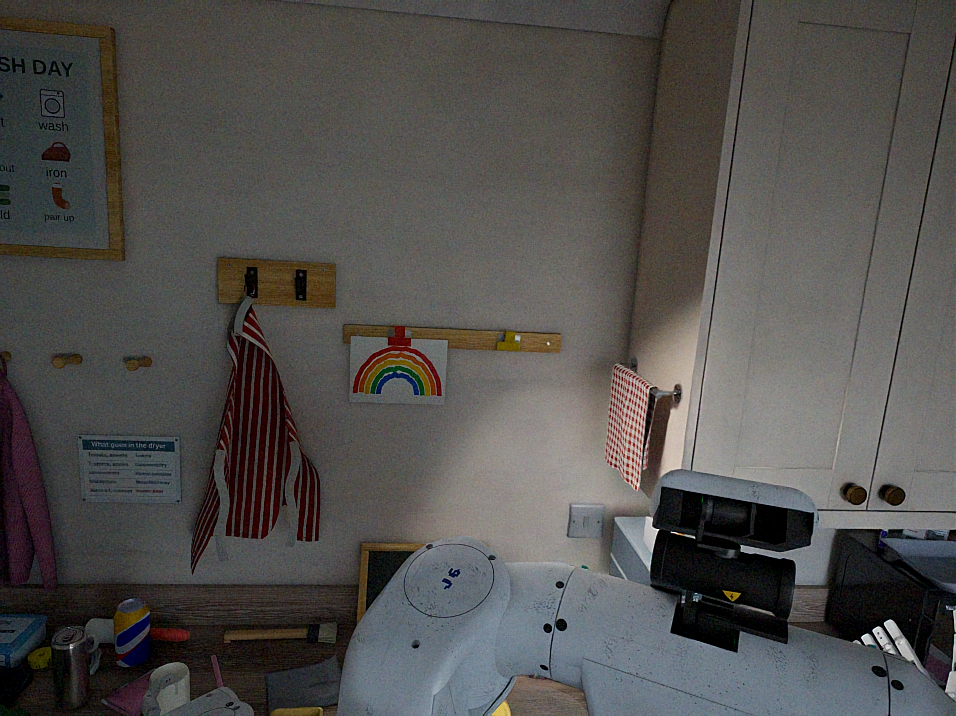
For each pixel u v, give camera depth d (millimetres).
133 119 1266
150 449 1391
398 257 1370
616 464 1356
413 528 1495
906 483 1210
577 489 1517
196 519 1439
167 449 1394
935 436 1200
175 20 1239
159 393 1376
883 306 1134
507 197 1368
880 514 1218
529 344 1420
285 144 1303
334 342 1392
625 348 1460
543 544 1537
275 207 1325
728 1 1049
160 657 1350
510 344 1406
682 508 568
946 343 1165
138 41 1240
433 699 498
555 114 1344
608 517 1540
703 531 551
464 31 1295
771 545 541
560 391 1465
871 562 1475
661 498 531
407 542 1501
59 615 1431
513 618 560
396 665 510
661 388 1259
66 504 1403
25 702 1206
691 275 1145
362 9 1268
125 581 1451
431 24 1286
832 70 1048
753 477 1175
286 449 1420
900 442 1191
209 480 1359
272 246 1340
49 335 1330
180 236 1318
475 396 1447
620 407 1333
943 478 1216
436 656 509
